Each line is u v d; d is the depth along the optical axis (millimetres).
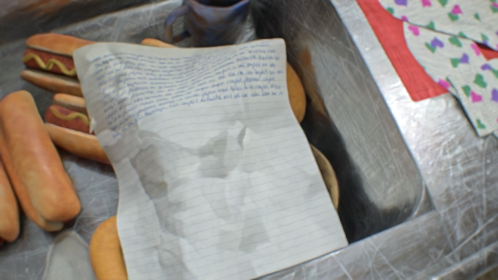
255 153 462
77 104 488
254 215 437
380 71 395
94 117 476
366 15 416
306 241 437
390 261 332
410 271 331
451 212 352
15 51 552
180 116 433
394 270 330
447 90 395
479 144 380
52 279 454
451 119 385
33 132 445
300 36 498
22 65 545
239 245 419
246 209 435
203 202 412
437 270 333
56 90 507
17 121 444
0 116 448
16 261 456
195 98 448
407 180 381
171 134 425
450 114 387
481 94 393
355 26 410
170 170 420
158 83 472
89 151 482
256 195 445
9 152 447
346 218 504
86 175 503
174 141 423
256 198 444
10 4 499
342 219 513
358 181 461
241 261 416
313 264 325
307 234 440
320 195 456
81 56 484
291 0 494
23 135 440
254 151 462
